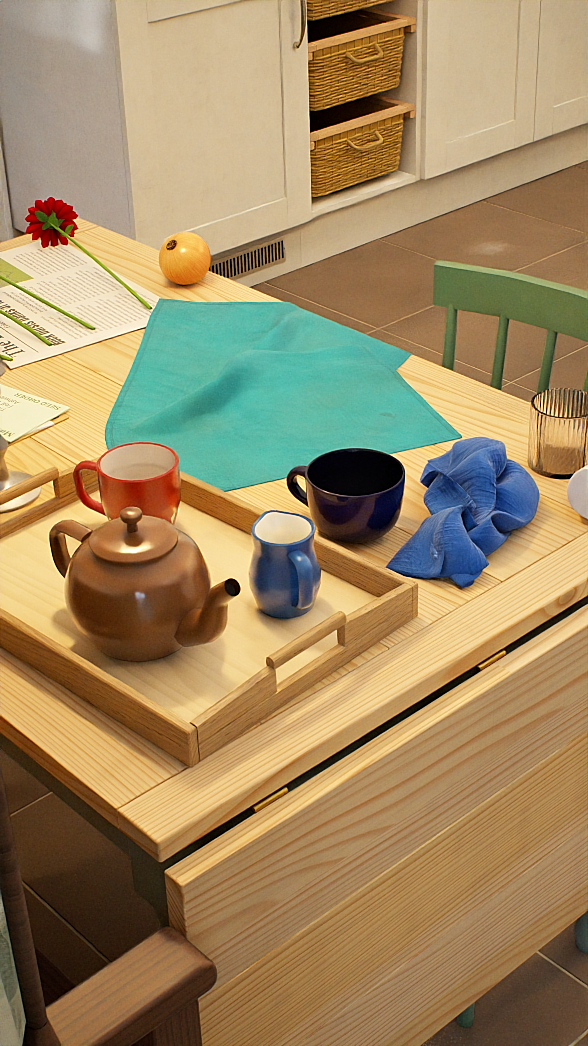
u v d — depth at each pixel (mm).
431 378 2057
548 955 2177
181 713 1449
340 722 1445
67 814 2458
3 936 647
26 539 1723
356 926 1527
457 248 4469
